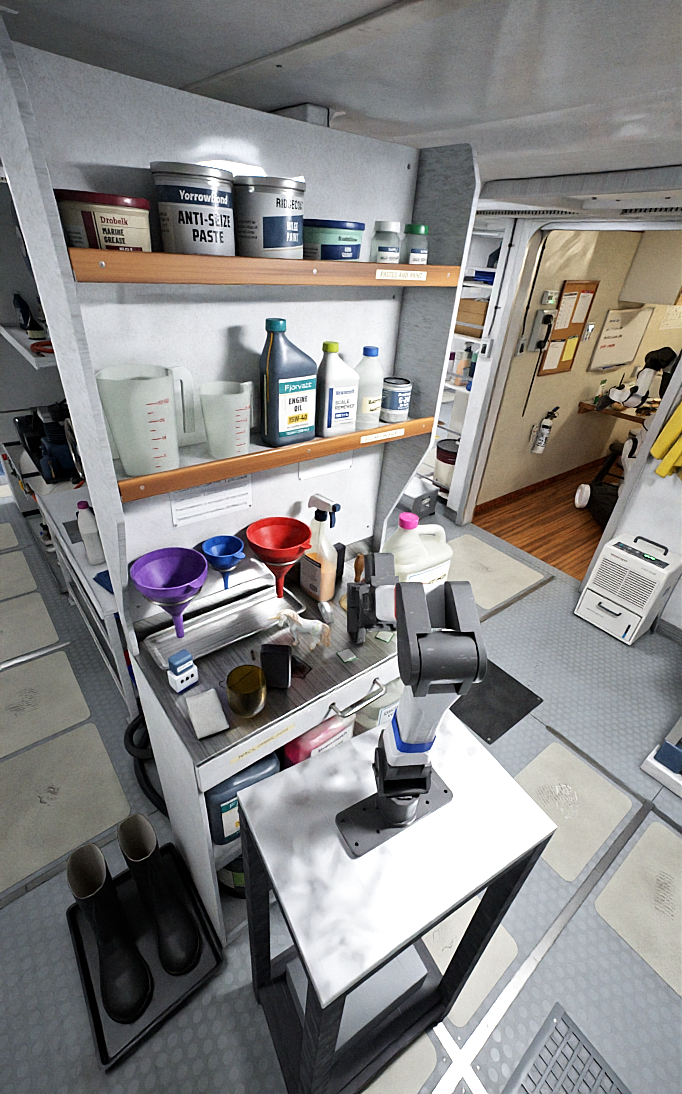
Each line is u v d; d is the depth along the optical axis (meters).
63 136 0.653
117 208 0.613
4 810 1.701
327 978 0.609
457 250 0.968
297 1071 1.120
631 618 2.544
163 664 1.051
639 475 2.542
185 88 0.816
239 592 1.237
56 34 0.663
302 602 1.274
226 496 1.073
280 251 0.761
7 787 1.769
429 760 0.702
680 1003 1.389
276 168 0.824
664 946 1.489
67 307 0.611
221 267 0.694
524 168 1.339
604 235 3.164
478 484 3.512
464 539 3.472
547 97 0.741
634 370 4.359
